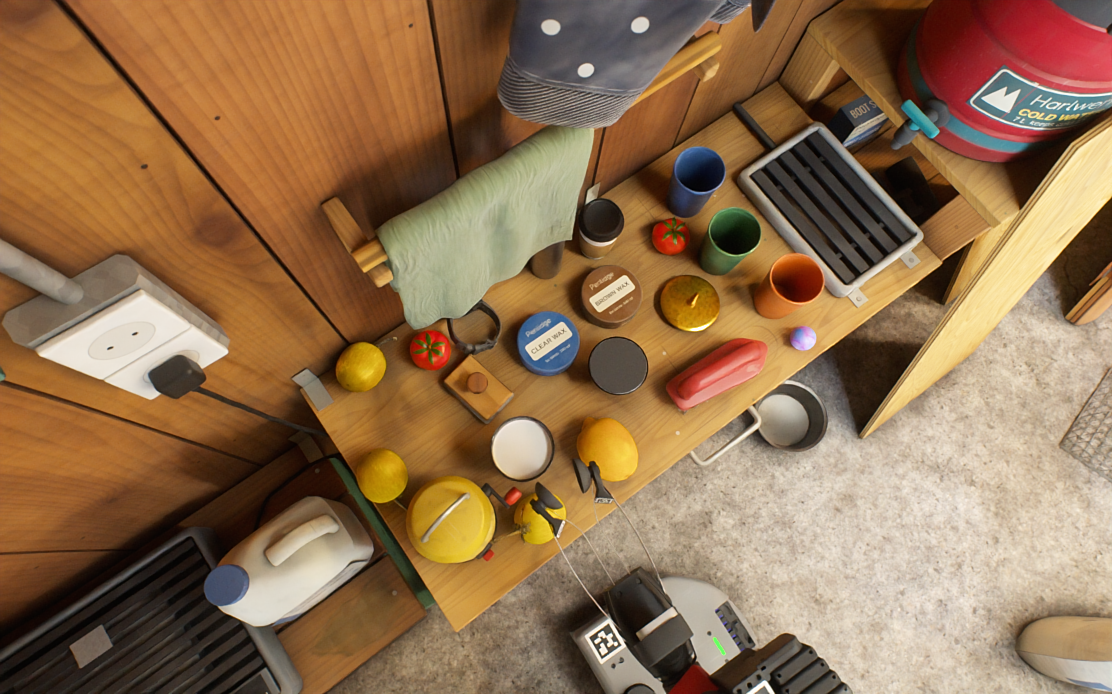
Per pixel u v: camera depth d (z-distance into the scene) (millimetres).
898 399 1649
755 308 1122
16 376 630
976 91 948
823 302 1131
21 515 850
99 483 903
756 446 1772
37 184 478
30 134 446
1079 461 1809
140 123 486
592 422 1005
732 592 1675
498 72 695
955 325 1363
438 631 1615
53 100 436
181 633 1114
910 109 973
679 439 1058
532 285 1112
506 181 682
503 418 1051
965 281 1865
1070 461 1808
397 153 702
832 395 1820
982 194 1039
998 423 1824
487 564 994
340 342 1001
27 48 404
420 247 676
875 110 1375
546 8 519
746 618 1661
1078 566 1739
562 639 1625
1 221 487
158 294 604
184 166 543
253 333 825
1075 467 1804
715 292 1109
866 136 1460
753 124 1193
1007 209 1035
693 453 1115
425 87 644
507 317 1095
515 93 604
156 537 1197
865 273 1119
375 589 1192
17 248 513
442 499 816
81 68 430
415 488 1017
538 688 1595
